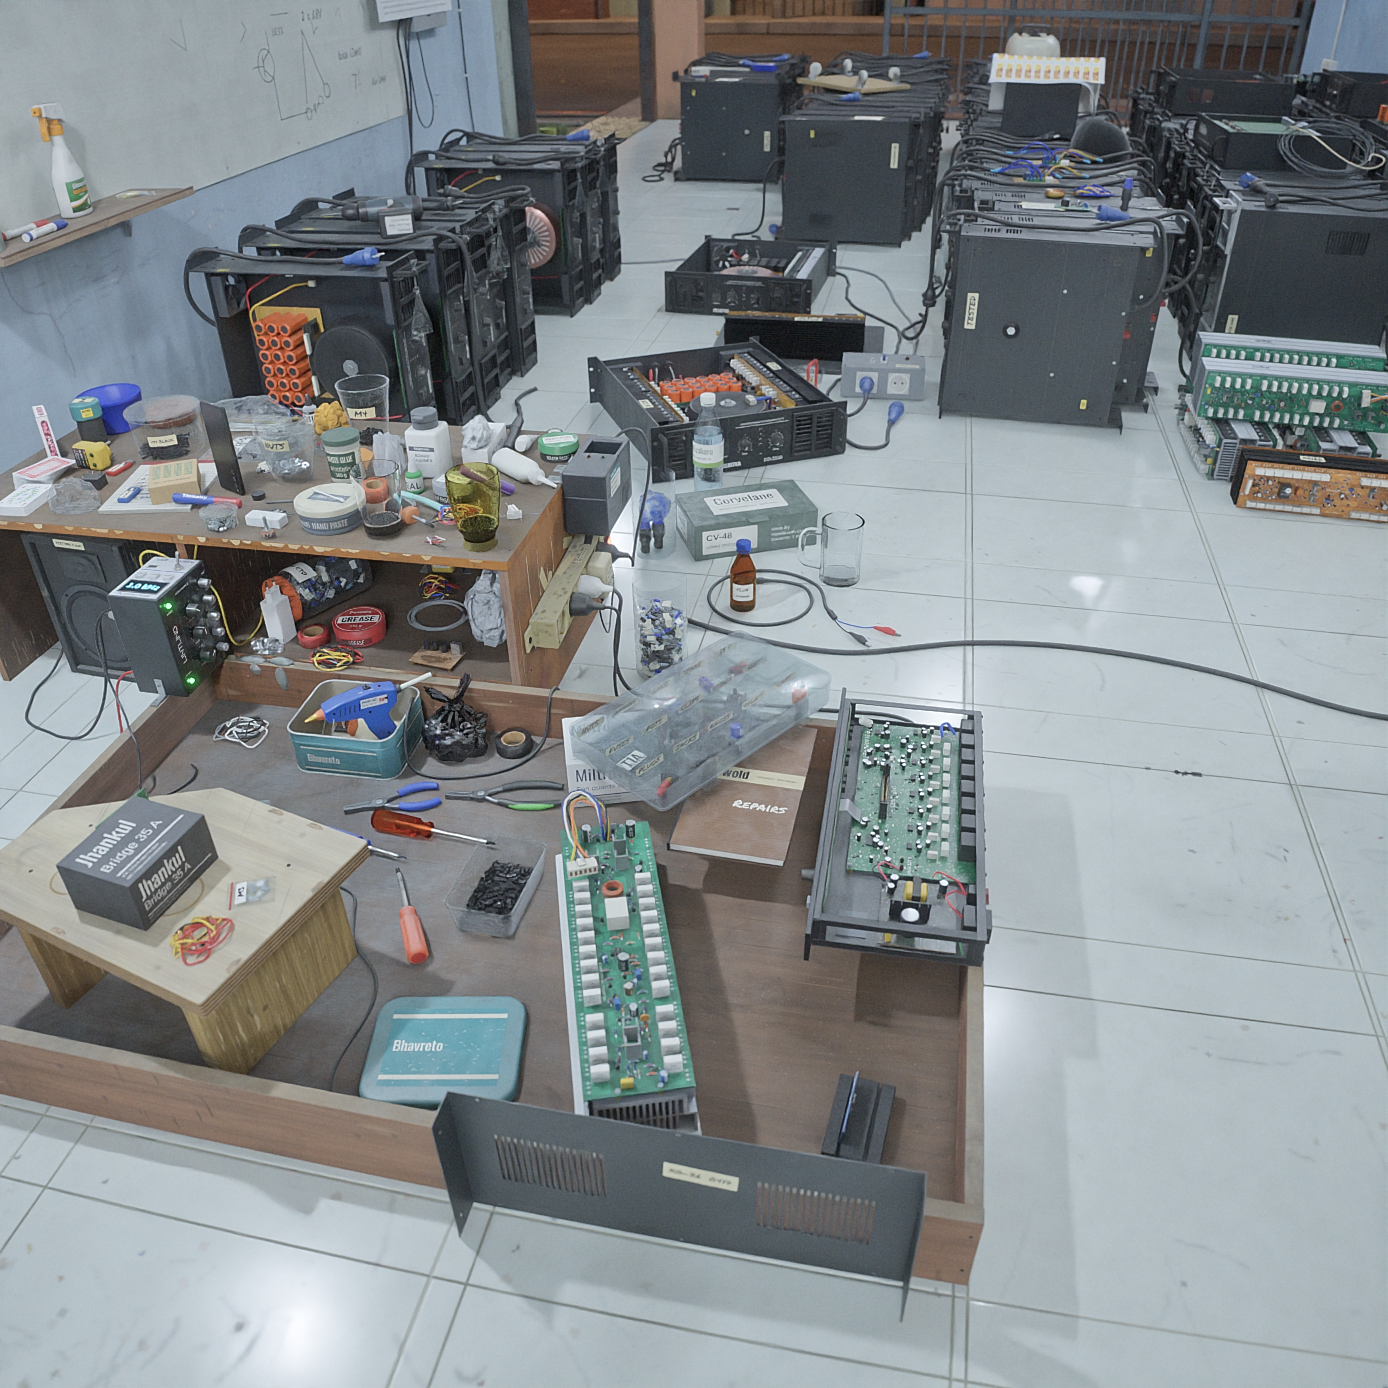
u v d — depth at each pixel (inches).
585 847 56.84
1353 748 72.03
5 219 92.17
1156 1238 45.38
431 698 67.30
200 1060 51.53
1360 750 71.85
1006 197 123.45
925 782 61.85
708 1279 44.44
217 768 69.51
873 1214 41.84
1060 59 157.05
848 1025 52.91
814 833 63.99
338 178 145.28
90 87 99.66
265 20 124.55
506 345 128.55
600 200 156.15
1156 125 169.07
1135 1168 48.04
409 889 60.69
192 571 69.14
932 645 82.22
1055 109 154.21
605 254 164.10
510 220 122.02
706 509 94.43
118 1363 41.60
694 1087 46.35
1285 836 65.27
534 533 70.40
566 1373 41.47
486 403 122.29
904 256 176.84
